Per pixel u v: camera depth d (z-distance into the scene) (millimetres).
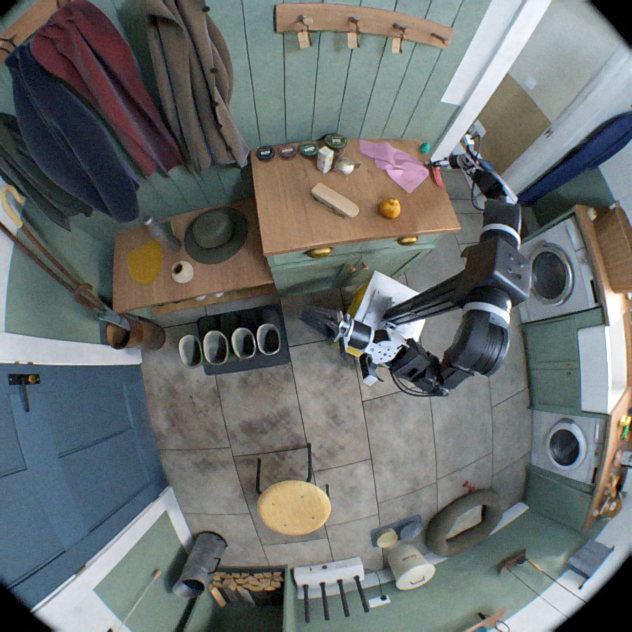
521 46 324
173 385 1486
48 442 559
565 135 739
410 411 1500
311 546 1275
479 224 1792
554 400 1184
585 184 1005
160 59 319
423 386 570
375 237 838
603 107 356
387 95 690
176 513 1229
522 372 1560
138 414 1314
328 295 1631
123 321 1082
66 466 600
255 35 420
